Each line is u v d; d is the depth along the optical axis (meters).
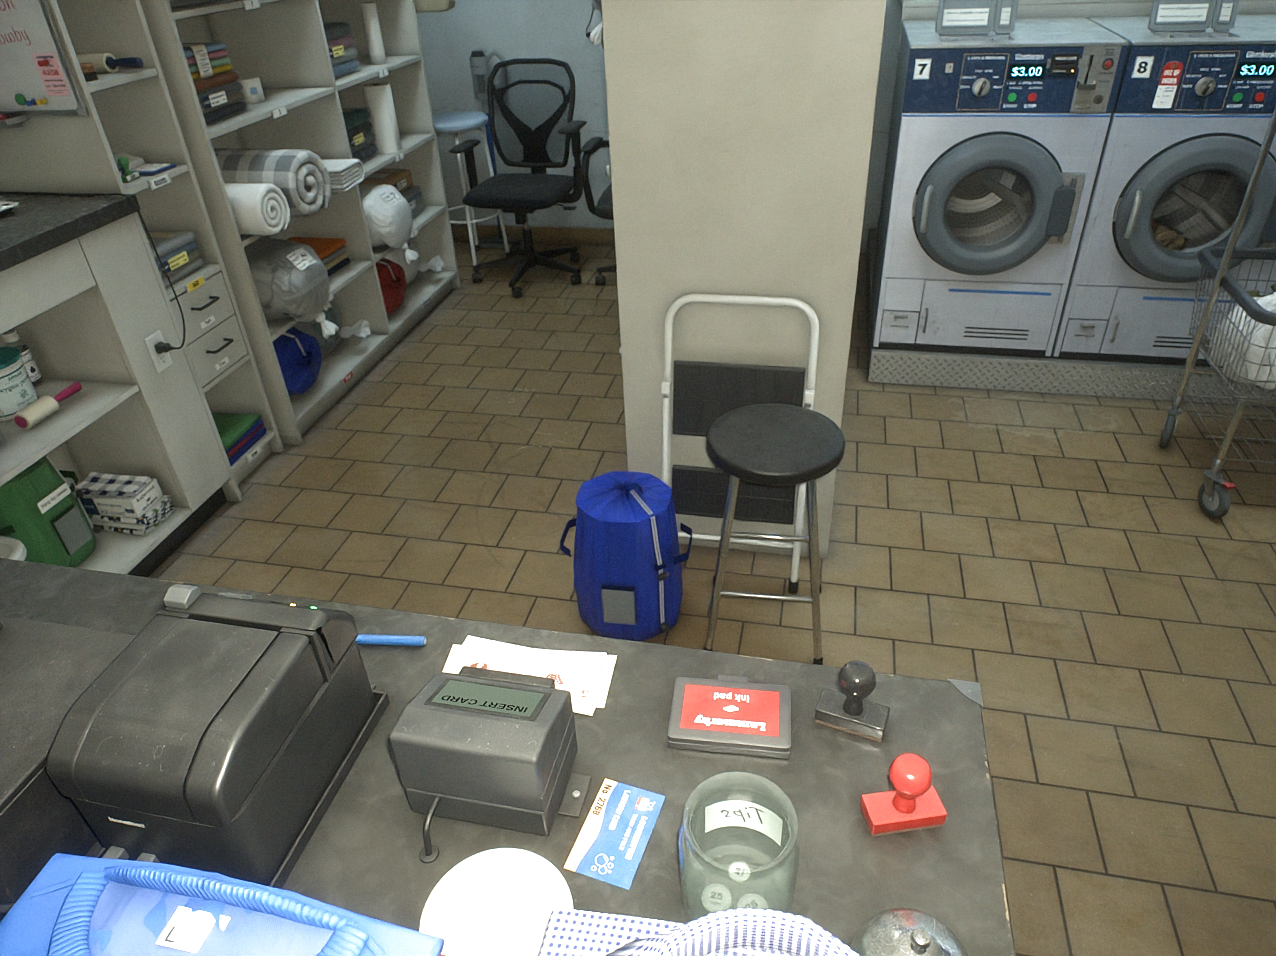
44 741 0.633
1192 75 2.691
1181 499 2.752
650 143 2.017
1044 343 3.273
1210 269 2.605
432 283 4.406
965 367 3.376
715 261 2.143
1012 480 2.884
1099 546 2.577
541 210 5.060
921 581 2.484
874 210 4.637
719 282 2.172
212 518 2.917
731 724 0.736
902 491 2.861
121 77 2.383
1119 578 2.455
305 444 3.302
